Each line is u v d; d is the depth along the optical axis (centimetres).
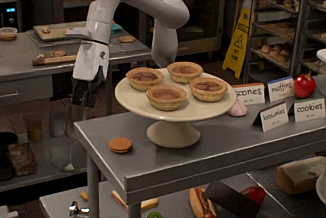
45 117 403.4
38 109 415.2
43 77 260.2
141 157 99.0
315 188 166.0
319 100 116.6
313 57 360.0
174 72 105.0
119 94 100.3
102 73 137.3
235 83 477.4
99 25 138.5
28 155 306.4
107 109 348.1
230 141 105.8
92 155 102.4
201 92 97.3
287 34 378.1
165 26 176.1
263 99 122.9
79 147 317.4
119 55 277.0
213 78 102.9
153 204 159.7
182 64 110.2
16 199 307.8
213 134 108.1
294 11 359.3
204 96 97.7
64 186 322.1
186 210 159.3
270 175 175.1
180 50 494.2
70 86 338.2
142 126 110.1
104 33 139.1
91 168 112.8
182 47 493.9
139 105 96.5
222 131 109.5
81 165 299.4
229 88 104.9
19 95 258.1
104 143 103.1
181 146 102.3
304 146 105.8
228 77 489.9
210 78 103.1
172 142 102.3
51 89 265.0
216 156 95.0
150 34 452.5
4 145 315.4
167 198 164.5
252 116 116.3
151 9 155.5
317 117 116.6
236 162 98.2
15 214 138.6
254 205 157.6
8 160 286.4
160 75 103.8
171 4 163.5
